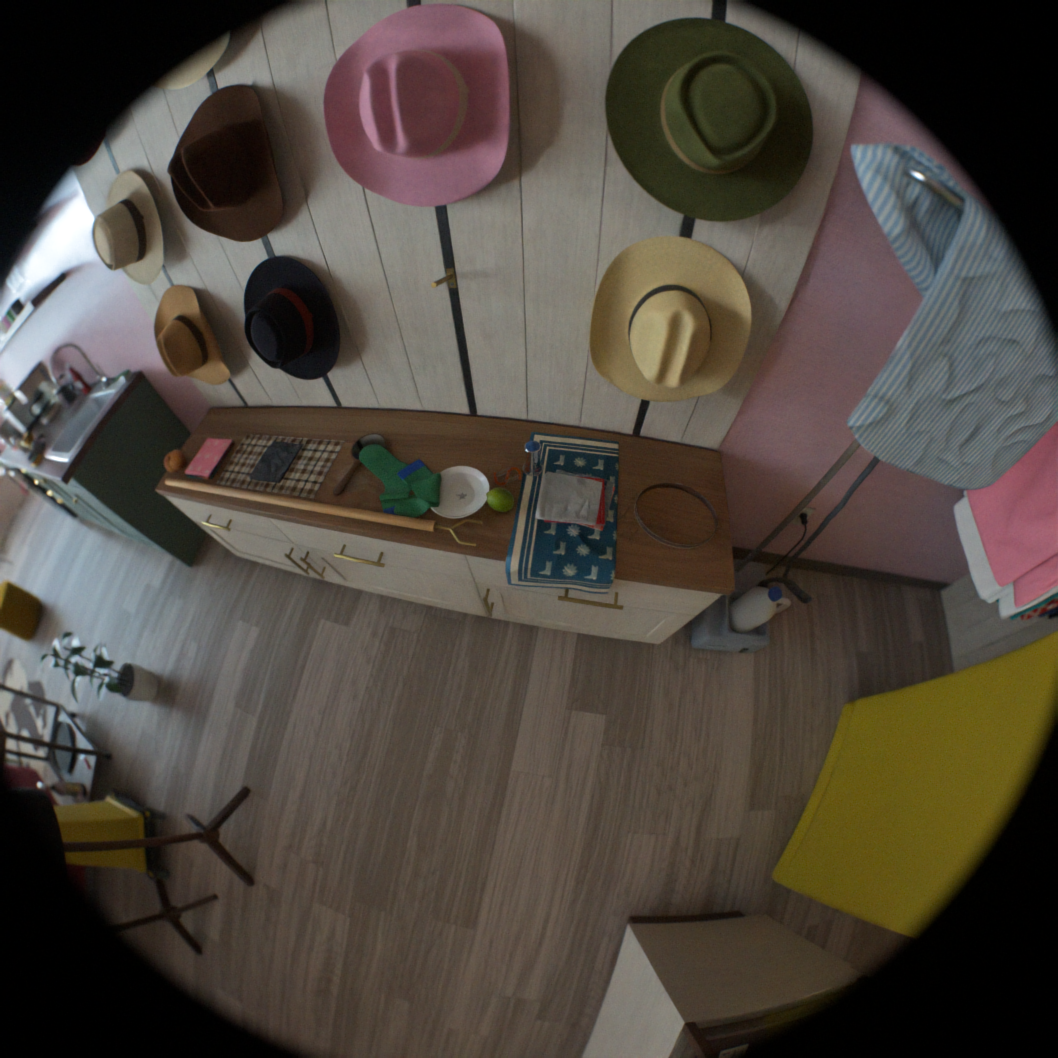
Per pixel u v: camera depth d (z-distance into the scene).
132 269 0.605
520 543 0.879
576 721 1.255
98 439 0.965
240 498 0.999
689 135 0.311
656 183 0.437
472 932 0.851
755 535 1.361
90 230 0.480
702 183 0.413
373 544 0.997
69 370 0.983
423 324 0.847
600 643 1.397
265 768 1.145
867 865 0.516
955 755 0.472
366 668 1.371
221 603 1.511
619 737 1.216
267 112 0.357
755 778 1.076
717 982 0.412
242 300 0.799
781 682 1.253
